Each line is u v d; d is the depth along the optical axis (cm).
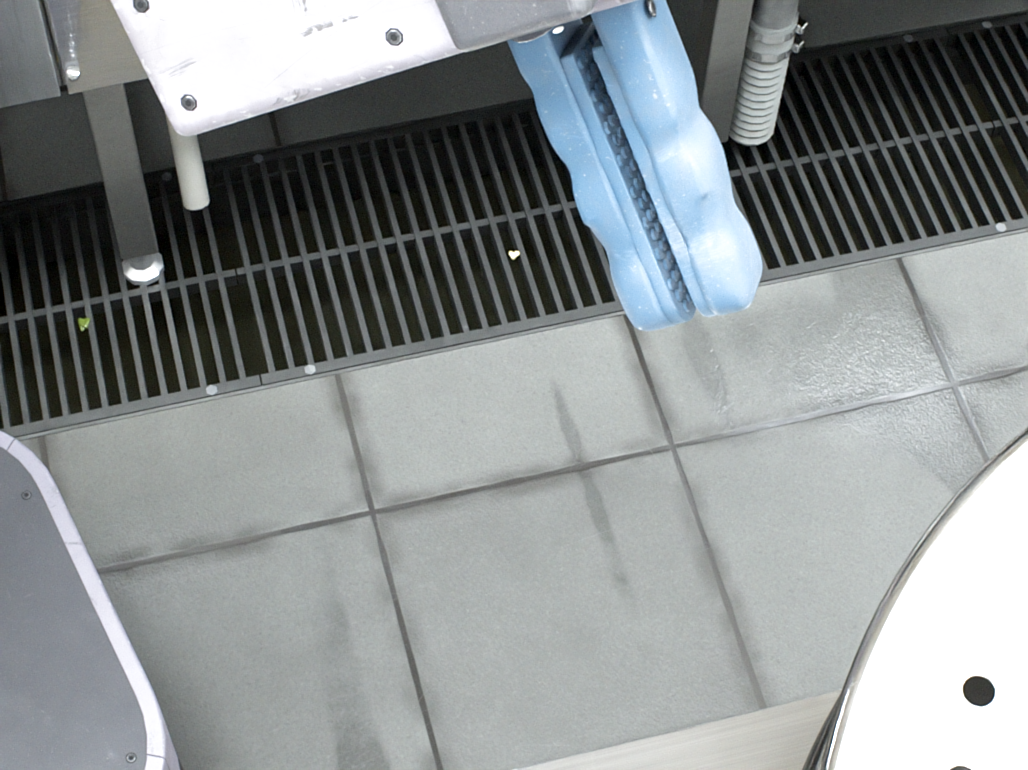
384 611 181.8
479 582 183.5
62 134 210.4
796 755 90.7
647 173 44.5
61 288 213.9
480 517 187.1
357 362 195.9
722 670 179.3
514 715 176.6
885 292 201.7
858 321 199.7
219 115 45.5
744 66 198.0
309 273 201.5
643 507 188.0
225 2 43.9
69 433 191.0
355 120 212.1
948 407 194.6
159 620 180.7
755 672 179.3
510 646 180.2
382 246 203.4
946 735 75.6
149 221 192.0
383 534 185.9
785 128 227.6
